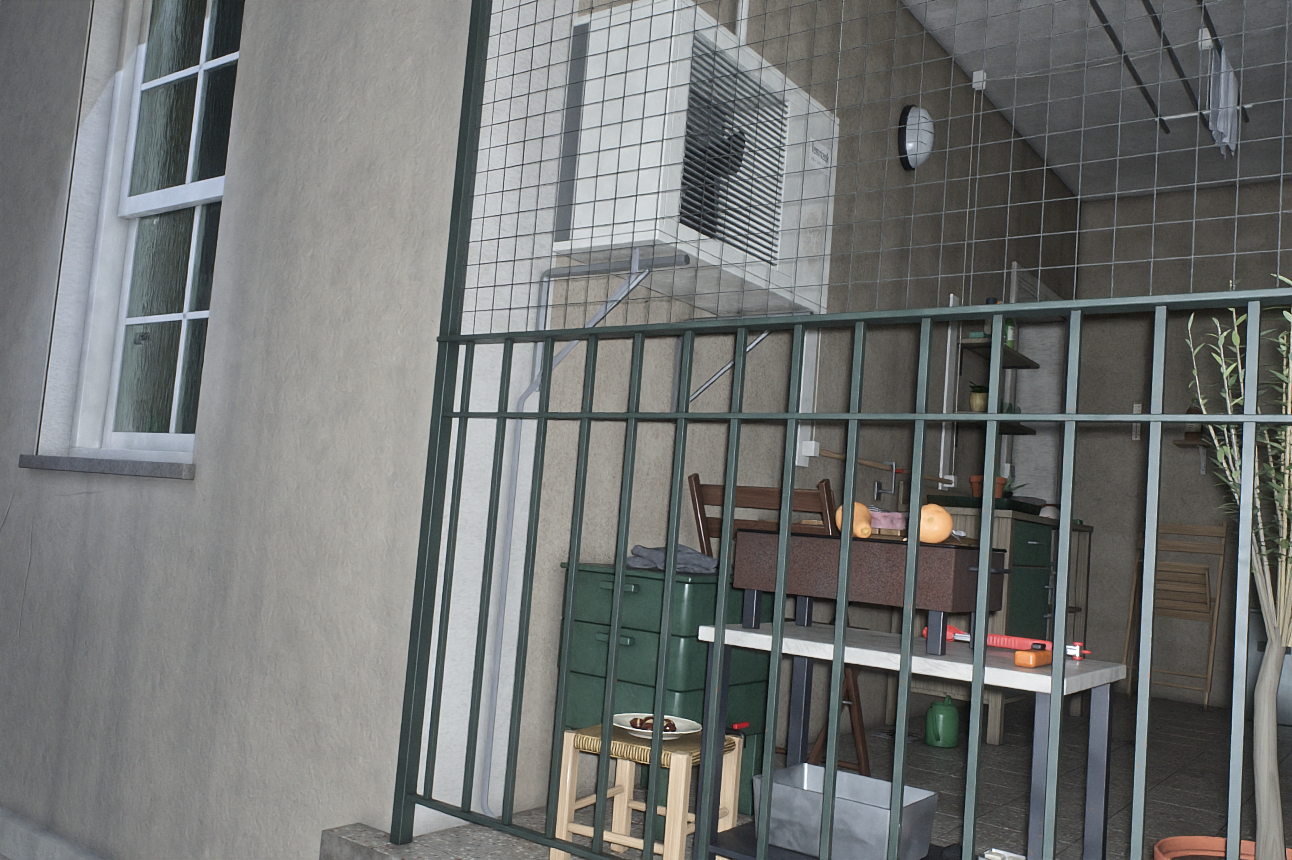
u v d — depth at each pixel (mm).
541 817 2477
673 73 2261
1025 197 5477
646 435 2889
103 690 2994
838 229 3784
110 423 3502
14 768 3245
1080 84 4774
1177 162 5589
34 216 3579
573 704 2536
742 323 1825
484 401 2394
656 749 1853
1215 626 5457
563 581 2625
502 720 2462
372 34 2600
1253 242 5768
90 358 3487
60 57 3595
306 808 2428
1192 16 4112
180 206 3352
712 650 1881
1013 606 4042
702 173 2518
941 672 1622
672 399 2980
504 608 2431
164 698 2812
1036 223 5635
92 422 3497
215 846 2613
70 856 2918
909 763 3458
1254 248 5762
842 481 3851
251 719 2584
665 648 1866
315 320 2609
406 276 2427
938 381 4573
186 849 2681
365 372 2475
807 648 1758
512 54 2444
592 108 2373
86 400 3480
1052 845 1459
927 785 3155
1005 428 4989
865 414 1686
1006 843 2586
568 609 2003
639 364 1972
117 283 3553
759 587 1885
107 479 3109
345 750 2372
